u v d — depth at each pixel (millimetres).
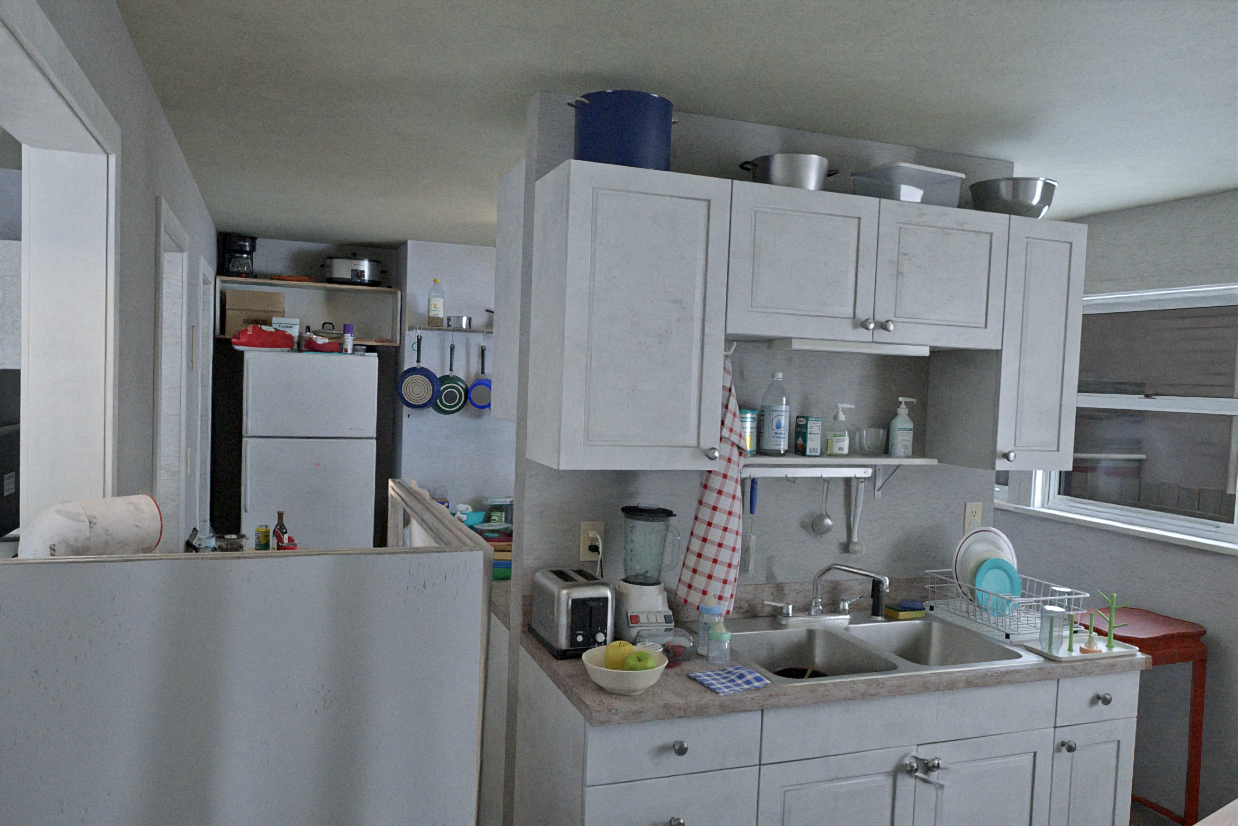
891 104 2510
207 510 5036
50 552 1637
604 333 2272
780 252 2431
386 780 1247
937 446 2967
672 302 2331
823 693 2187
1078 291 2799
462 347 5677
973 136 2793
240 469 5741
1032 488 4215
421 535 1923
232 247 5407
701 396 2377
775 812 2202
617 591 2542
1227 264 3381
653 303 2313
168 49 2295
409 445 5600
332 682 1224
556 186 2320
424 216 4650
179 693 1159
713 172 2698
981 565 2861
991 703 2416
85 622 1114
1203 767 3430
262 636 1183
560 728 2200
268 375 5019
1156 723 3615
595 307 2262
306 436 5113
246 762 1184
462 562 1272
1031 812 2494
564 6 1930
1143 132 2680
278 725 1201
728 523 2474
